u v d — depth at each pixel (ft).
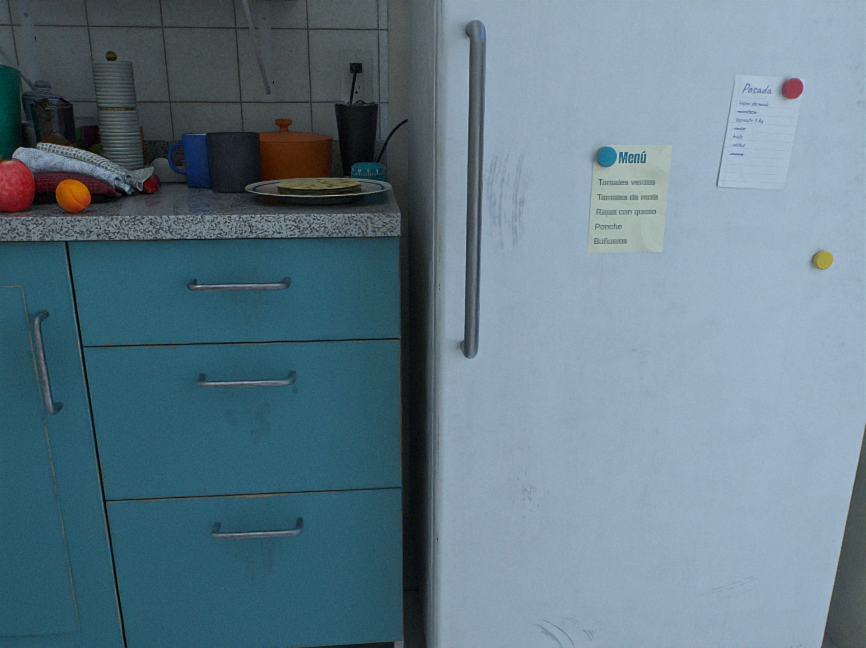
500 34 3.097
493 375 3.562
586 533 3.885
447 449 3.659
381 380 3.908
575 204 3.347
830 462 3.896
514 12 3.076
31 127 4.557
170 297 3.668
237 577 4.185
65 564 4.047
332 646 4.666
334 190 3.859
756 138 3.332
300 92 5.219
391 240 3.687
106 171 3.932
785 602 4.149
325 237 3.657
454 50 3.099
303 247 3.656
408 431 6.108
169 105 5.163
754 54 3.221
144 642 4.257
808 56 3.246
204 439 3.913
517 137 3.232
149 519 4.024
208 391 3.835
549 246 3.395
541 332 3.519
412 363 5.362
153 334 3.716
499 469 3.721
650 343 3.590
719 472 3.850
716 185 3.383
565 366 3.584
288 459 3.995
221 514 4.056
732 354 3.650
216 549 4.119
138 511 4.003
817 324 3.645
